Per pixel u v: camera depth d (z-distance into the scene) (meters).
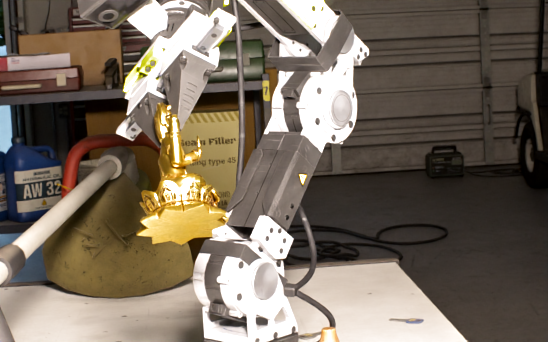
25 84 4.261
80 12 1.197
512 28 9.429
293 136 1.398
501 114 9.495
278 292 1.358
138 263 1.960
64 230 1.983
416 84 9.432
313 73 1.418
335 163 9.415
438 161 8.966
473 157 9.526
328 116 1.408
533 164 8.251
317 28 1.398
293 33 1.419
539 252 6.031
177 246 1.978
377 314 1.800
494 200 7.781
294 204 1.375
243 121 1.408
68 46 4.626
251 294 1.327
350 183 8.964
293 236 6.895
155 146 2.164
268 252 1.346
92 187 1.803
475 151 9.523
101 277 1.975
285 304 1.368
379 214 7.491
